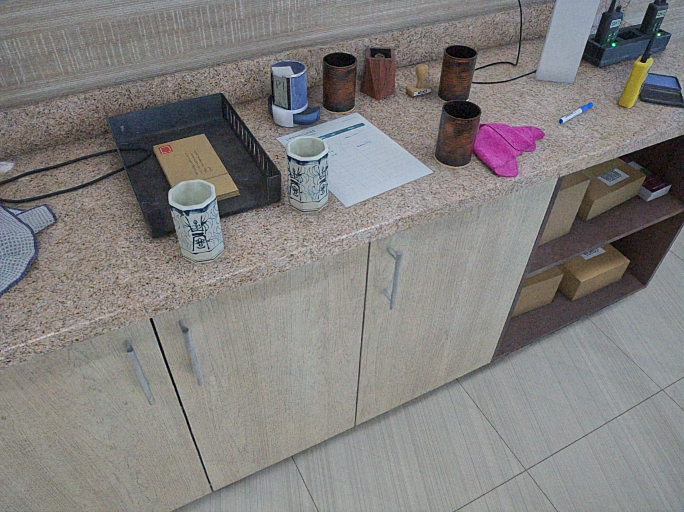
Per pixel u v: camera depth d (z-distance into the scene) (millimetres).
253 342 1111
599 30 1480
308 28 1297
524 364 1888
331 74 1226
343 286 1132
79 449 1070
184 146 1149
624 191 1709
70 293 874
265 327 1098
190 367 1068
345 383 1401
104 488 1198
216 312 1001
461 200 1081
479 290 1418
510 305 1563
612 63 1517
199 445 1267
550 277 1815
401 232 1107
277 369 1215
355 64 1229
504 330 1656
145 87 1182
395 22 1398
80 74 1122
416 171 1130
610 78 1461
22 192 1056
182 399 1122
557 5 1304
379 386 1503
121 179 1091
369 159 1157
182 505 1417
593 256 1964
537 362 1894
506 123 1278
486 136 1196
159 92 1204
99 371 957
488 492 1570
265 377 1213
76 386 954
